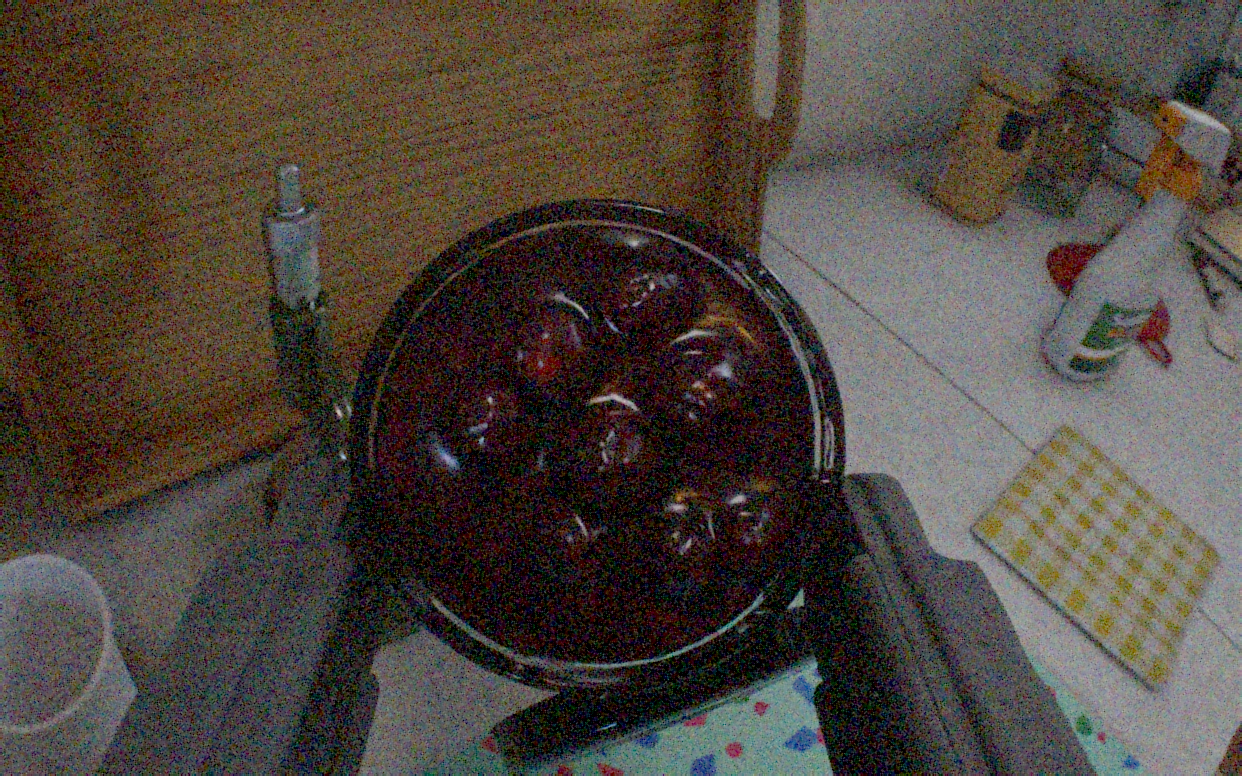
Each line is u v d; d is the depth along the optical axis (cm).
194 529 34.2
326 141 36.6
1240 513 48.8
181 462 34.5
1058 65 93.8
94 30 26.6
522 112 43.1
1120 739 34.2
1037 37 85.3
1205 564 43.5
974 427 49.8
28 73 25.3
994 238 70.3
